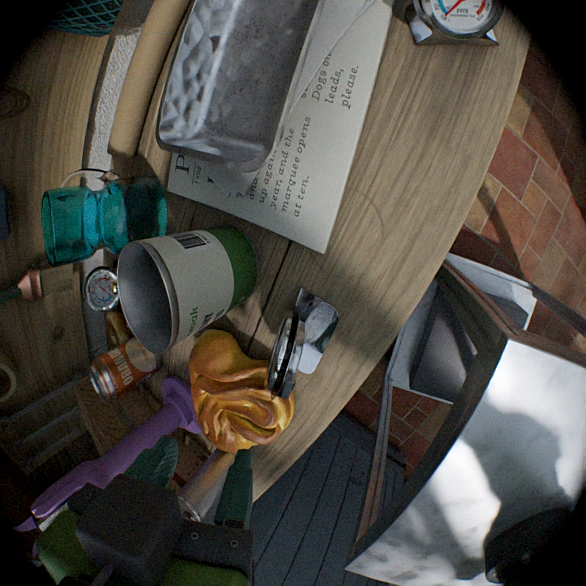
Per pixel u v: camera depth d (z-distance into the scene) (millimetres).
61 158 224
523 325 554
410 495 245
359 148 158
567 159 433
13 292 213
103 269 315
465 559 214
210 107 183
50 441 386
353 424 1177
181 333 150
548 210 556
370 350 198
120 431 326
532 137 507
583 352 549
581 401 107
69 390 418
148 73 192
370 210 168
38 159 191
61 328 351
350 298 194
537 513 142
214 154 150
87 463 200
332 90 144
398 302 177
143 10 189
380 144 150
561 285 586
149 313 185
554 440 128
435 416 1031
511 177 615
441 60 106
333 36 124
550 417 130
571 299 564
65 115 194
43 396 343
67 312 354
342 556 622
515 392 149
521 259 677
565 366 117
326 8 116
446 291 366
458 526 208
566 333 601
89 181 301
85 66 175
